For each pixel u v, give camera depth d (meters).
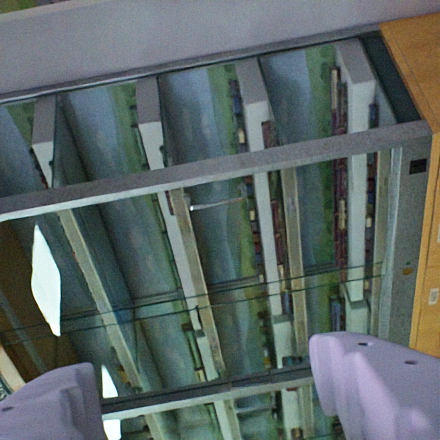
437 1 1.777
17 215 1.532
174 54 1.794
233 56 1.785
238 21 1.749
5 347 1.884
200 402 2.185
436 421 0.068
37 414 0.085
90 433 0.100
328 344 0.102
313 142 1.541
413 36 1.740
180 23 1.734
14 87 1.807
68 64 1.778
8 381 1.977
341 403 0.098
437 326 2.041
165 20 1.723
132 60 1.792
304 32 1.794
